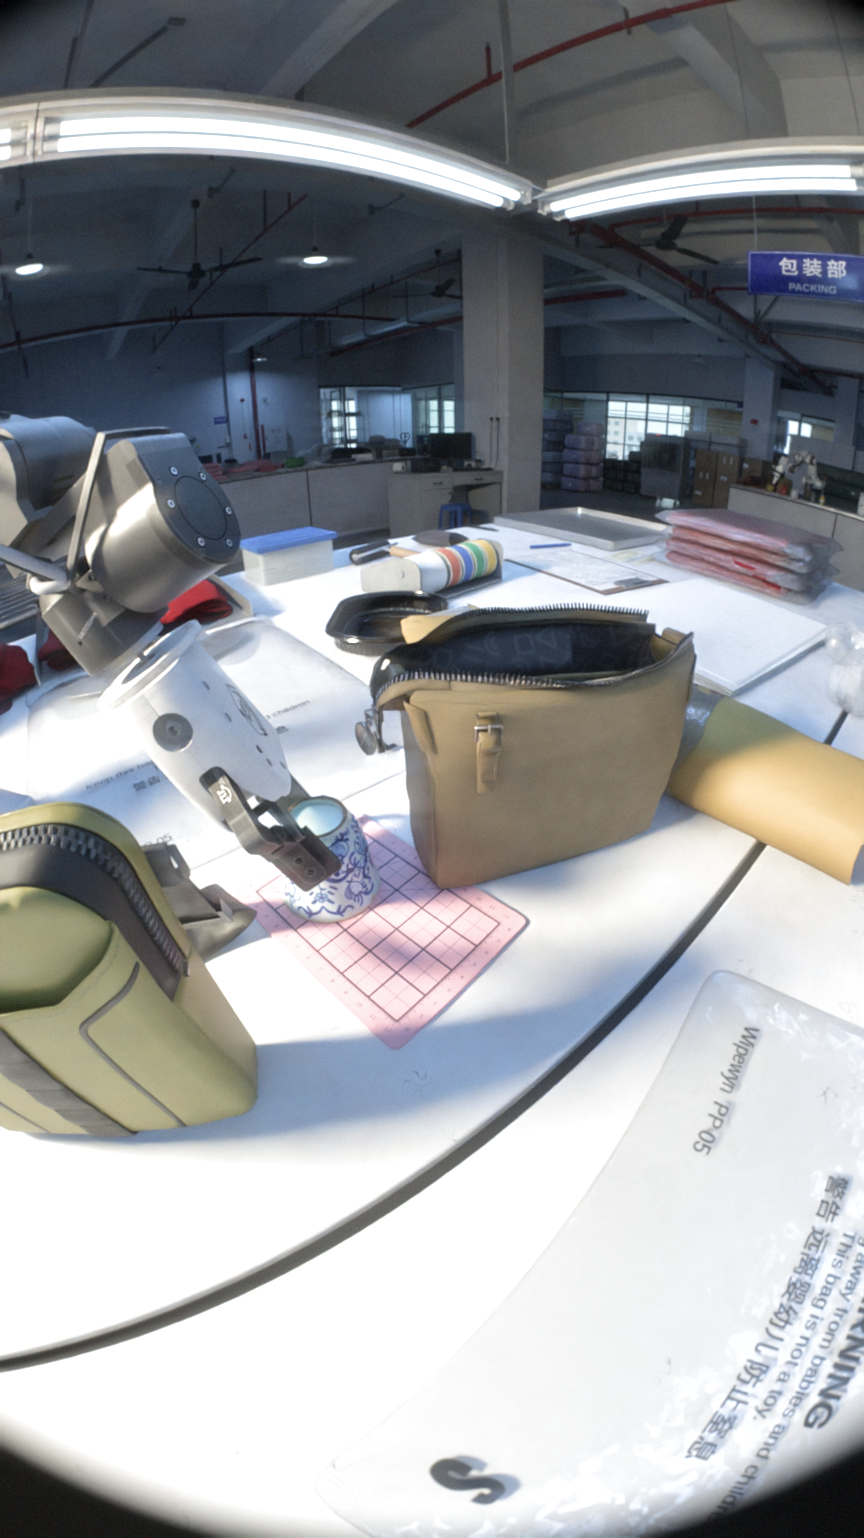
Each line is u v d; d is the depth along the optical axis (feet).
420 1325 0.442
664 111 6.940
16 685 2.117
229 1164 0.664
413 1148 0.715
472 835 1.128
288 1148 0.703
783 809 1.146
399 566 2.916
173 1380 0.299
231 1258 0.515
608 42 4.723
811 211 7.725
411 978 1.017
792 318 19.848
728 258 14.626
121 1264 0.459
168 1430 0.212
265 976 1.020
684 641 1.080
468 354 17.000
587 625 1.306
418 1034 0.914
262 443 41.309
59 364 27.320
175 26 3.294
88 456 0.706
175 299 23.305
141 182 6.642
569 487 33.034
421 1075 0.839
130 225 13.102
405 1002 0.967
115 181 6.205
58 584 0.638
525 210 12.155
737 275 20.001
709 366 33.450
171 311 23.496
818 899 1.107
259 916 1.151
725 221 13.615
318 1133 0.733
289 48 4.226
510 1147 0.711
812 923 1.047
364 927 1.132
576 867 1.285
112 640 0.744
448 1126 0.750
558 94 7.450
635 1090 0.780
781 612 2.927
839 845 1.046
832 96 3.615
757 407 31.460
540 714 0.961
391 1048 0.885
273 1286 0.483
